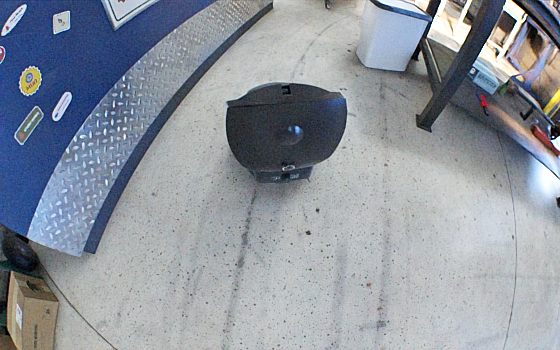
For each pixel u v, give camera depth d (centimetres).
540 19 31.5
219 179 78.7
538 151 66.4
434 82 81.8
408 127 92.0
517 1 41.5
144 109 71.9
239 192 76.5
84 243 54.8
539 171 84.6
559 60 72.8
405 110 97.1
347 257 66.7
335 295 61.3
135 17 48.1
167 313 56.7
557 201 72.6
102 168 59.3
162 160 82.3
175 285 61.3
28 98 24.2
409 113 96.4
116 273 60.9
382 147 86.2
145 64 63.1
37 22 16.4
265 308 59.5
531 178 81.6
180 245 67.5
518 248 63.0
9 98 17.9
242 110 38.1
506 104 80.9
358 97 99.4
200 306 58.8
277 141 45.0
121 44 48.8
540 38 97.0
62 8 21.6
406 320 56.1
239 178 79.0
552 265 53.7
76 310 51.2
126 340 49.9
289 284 63.0
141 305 56.9
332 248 68.1
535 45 113.7
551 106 109.2
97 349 45.2
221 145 85.4
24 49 16.7
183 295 60.0
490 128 97.4
